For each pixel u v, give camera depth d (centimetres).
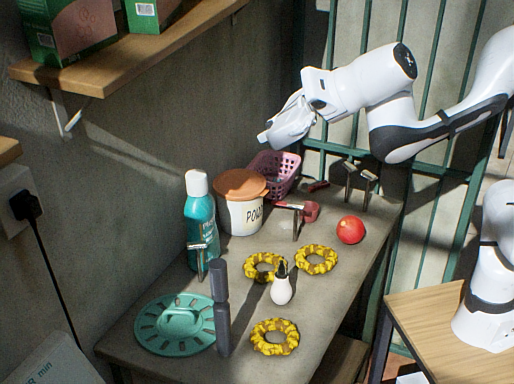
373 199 161.2
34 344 107.8
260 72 158.9
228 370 118.6
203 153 143.8
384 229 151.6
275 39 161.2
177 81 124.1
